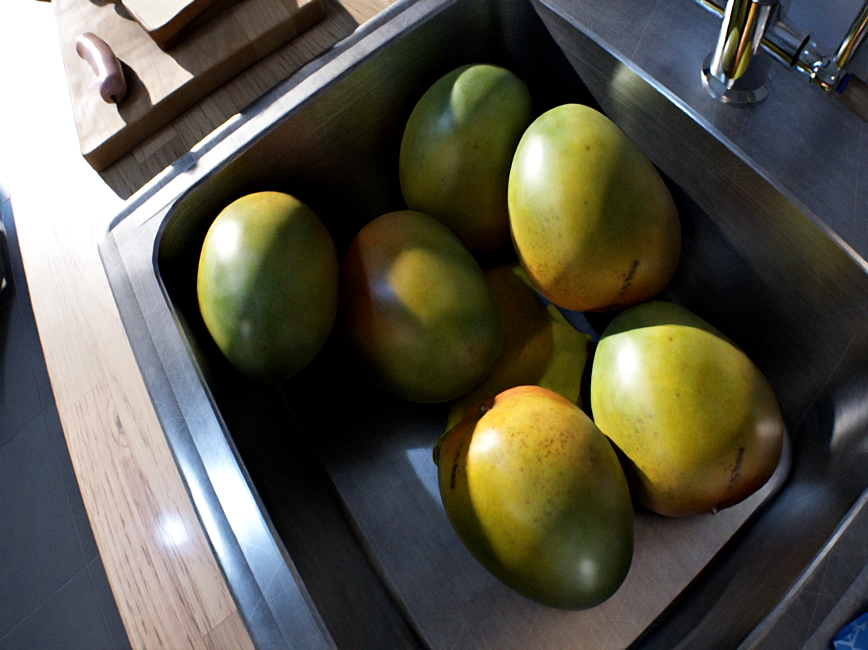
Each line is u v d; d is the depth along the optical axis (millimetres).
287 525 336
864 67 363
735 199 385
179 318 389
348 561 405
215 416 347
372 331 438
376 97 490
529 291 536
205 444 340
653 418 365
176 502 329
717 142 373
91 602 1231
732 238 407
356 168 525
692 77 394
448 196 477
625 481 367
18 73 578
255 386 478
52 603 1244
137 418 358
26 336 1613
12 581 1283
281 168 474
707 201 411
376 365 448
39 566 1290
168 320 384
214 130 460
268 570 302
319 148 486
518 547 348
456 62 519
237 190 460
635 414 374
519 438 355
